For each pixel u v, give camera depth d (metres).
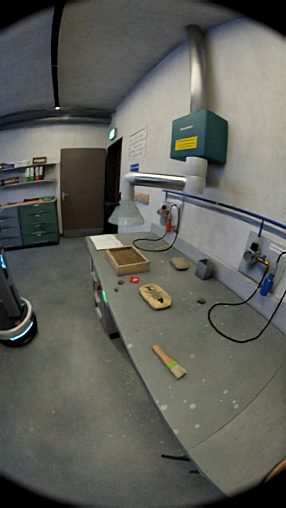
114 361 1.192
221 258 0.941
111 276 0.896
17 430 0.392
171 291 0.807
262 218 0.614
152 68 1.081
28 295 1.785
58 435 0.496
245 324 0.586
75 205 3.431
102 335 1.440
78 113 2.543
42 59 0.593
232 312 0.663
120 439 0.564
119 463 0.372
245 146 0.621
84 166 3.114
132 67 1.078
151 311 0.673
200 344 0.514
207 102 0.656
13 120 2.013
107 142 3.164
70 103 1.999
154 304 0.689
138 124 1.692
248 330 0.552
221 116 0.680
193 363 0.442
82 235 3.793
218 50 0.363
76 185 3.243
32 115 2.106
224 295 0.783
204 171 0.577
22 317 1.170
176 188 0.667
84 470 0.266
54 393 0.815
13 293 1.112
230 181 0.784
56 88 1.302
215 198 0.918
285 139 0.397
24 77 0.803
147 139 1.561
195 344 0.515
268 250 0.625
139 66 1.052
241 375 0.369
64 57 0.690
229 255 0.879
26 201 2.859
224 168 0.799
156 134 1.381
